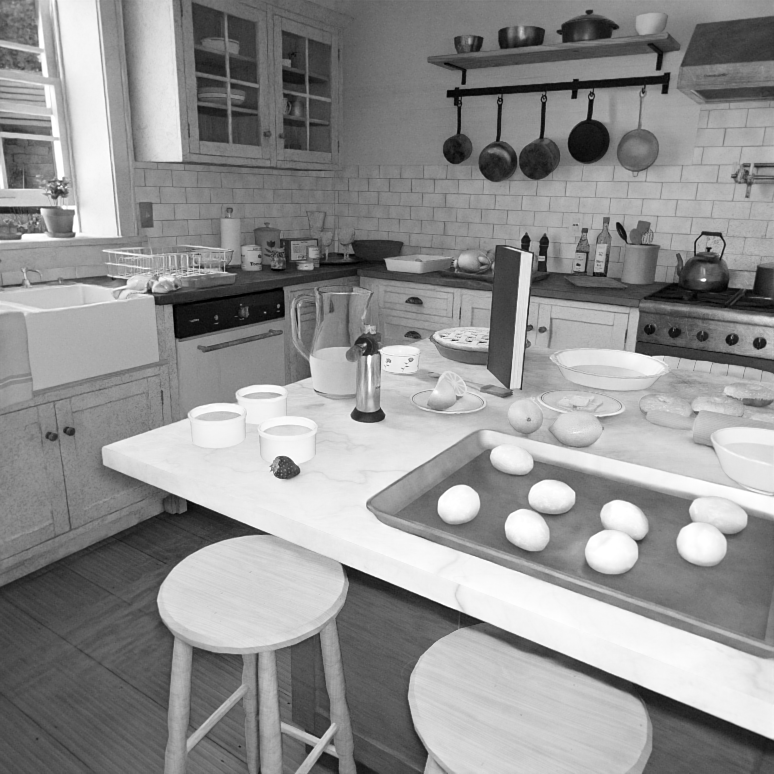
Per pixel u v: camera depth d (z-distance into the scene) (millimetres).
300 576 1166
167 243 3099
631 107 3010
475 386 1330
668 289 2914
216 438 994
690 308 2446
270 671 1045
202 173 3194
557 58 3075
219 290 2604
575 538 761
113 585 2192
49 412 2127
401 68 3612
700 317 2431
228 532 2546
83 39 2697
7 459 2049
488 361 1477
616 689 913
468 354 1510
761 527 798
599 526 790
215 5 2702
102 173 2830
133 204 2882
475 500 787
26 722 1628
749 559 726
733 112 2793
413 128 3655
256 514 828
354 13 3697
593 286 2779
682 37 2834
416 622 1244
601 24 2815
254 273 3042
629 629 607
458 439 1063
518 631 643
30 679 1769
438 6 3413
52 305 2495
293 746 1578
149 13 2616
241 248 3119
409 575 706
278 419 1009
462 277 3065
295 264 3441
